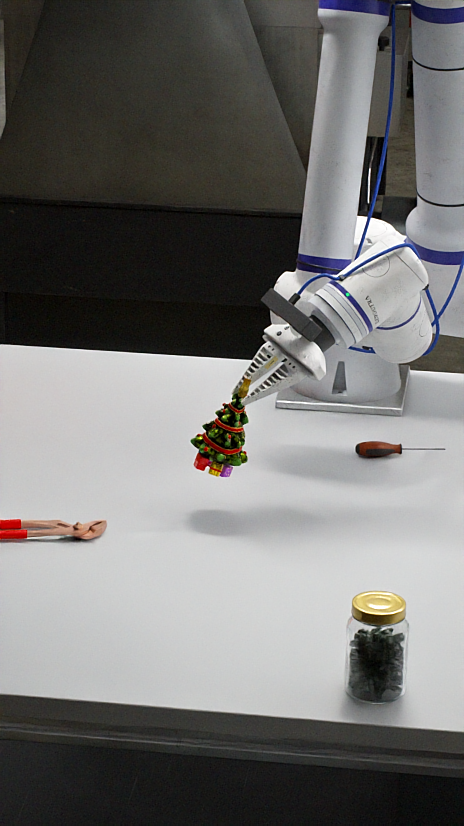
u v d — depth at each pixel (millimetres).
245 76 5146
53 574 3299
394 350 3582
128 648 3090
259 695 2975
